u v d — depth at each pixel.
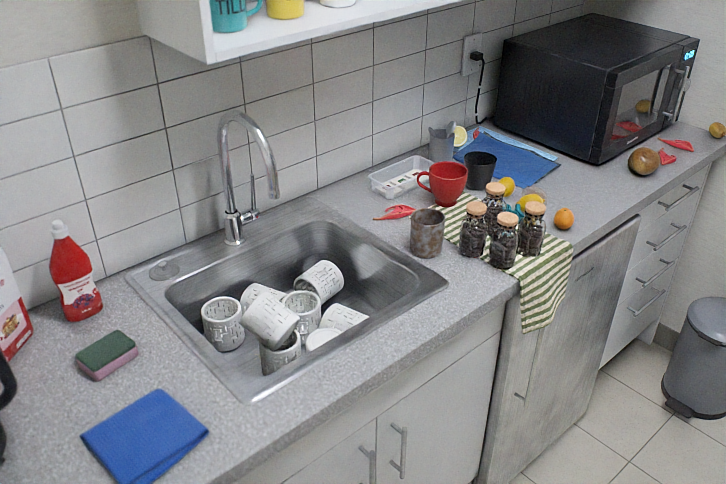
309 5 1.363
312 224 1.652
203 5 1.057
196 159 1.476
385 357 1.244
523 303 1.468
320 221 1.654
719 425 2.245
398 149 1.933
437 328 1.313
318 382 1.191
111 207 1.384
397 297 1.537
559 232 1.605
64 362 1.230
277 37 1.179
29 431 1.093
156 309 1.354
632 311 2.165
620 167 1.892
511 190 1.722
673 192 2.004
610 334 2.180
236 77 1.454
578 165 1.902
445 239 1.579
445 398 1.540
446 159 1.866
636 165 1.819
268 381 1.189
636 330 2.368
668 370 2.338
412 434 1.505
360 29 1.637
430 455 1.622
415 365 1.376
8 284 1.207
